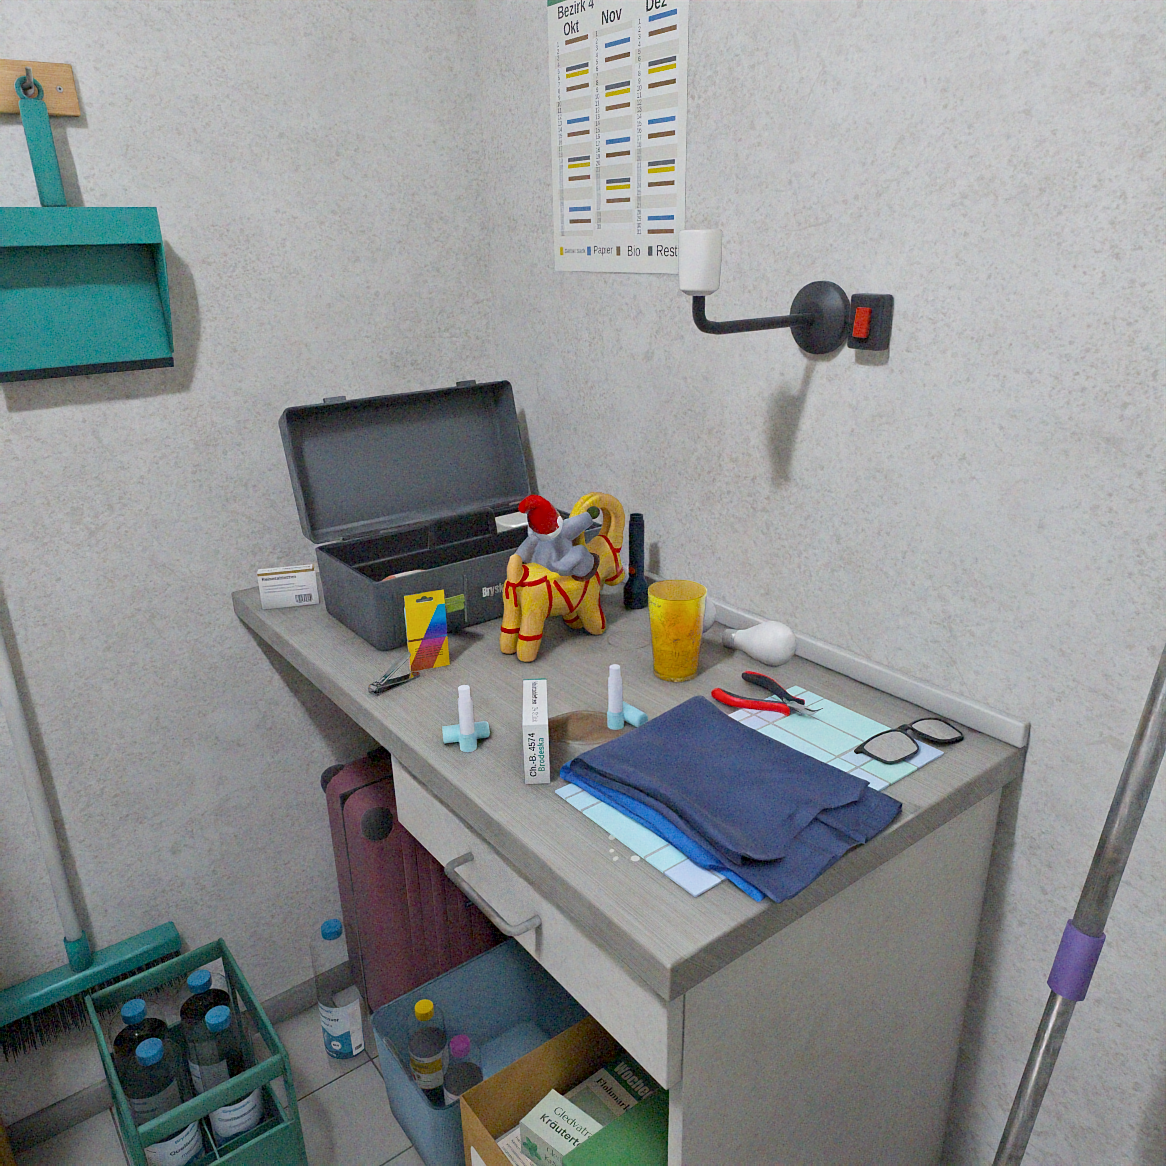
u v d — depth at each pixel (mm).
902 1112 1116
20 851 1423
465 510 1533
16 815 1405
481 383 1541
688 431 1328
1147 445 848
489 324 1666
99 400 1319
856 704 1109
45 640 1363
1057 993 792
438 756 1017
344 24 1380
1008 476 961
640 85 1243
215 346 1394
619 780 898
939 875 997
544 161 1445
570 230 1431
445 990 1637
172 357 1324
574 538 1245
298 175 1399
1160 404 831
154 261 1282
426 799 1071
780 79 1069
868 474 1099
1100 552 904
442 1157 1428
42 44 1170
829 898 841
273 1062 1315
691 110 1185
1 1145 1470
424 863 1587
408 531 1460
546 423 1607
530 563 1234
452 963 1692
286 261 1423
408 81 1460
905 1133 1140
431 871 1600
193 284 1352
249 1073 1297
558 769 988
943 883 1008
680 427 1339
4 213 1126
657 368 1349
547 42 1375
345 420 1460
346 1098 1630
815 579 1202
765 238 1139
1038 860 1037
